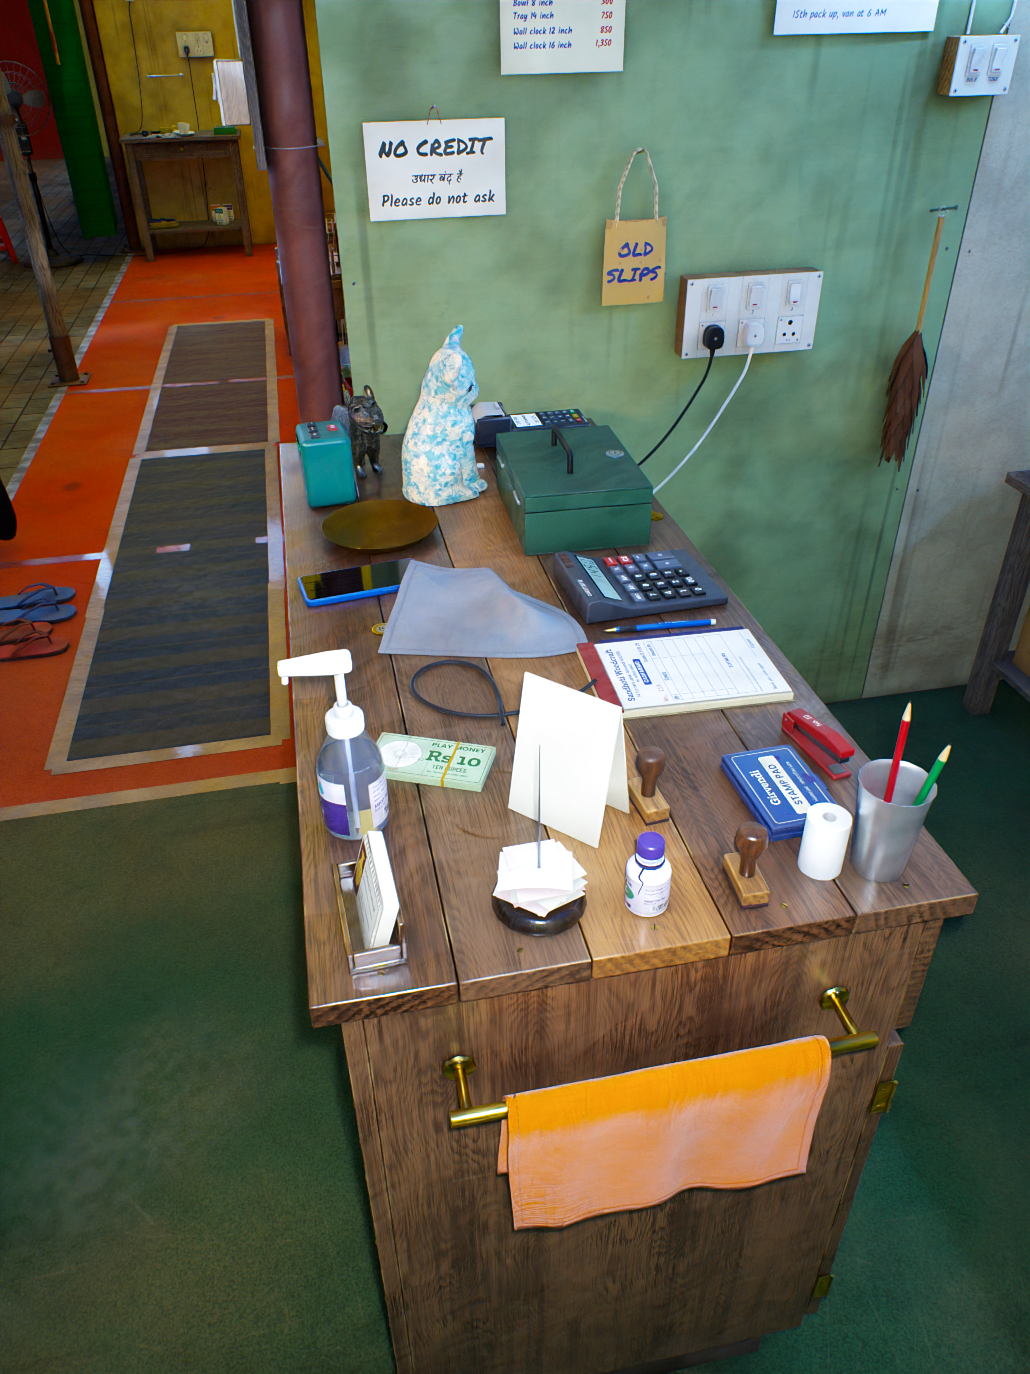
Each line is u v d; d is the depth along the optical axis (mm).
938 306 2078
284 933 1990
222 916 2029
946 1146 1602
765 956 886
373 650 1224
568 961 824
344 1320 1402
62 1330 1397
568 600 1320
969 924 1984
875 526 2342
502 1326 1159
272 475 3932
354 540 1470
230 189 7533
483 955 830
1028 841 2176
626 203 1847
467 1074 884
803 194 1902
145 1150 1615
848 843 934
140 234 7576
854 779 1010
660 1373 1339
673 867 911
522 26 1657
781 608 2416
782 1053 876
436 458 1533
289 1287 1440
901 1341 1371
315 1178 1573
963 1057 1736
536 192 1807
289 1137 1630
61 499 3772
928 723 2534
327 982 809
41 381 4973
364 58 1645
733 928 850
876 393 2157
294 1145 1619
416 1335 1131
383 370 1923
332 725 889
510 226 1829
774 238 1935
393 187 1748
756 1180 958
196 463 4049
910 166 1913
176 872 2134
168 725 2572
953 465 2294
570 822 941
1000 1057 1735
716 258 1934
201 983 1890
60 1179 1577
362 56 1643
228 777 2394
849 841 936
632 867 847
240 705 2641
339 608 1311
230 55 7086
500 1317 1147
